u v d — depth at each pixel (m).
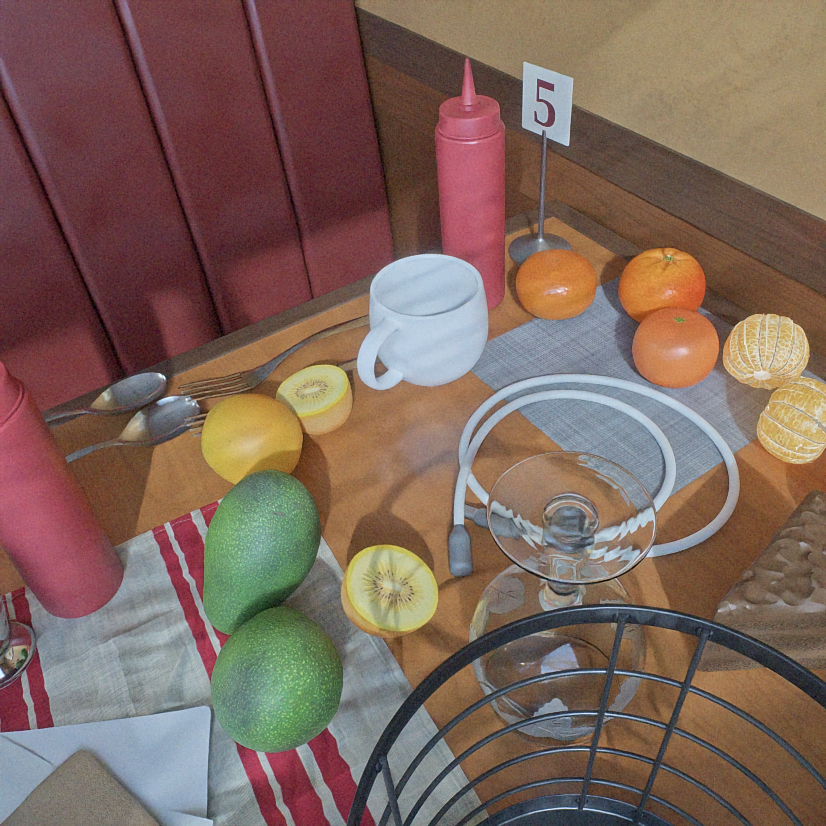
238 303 1.112
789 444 0.501
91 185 0.929
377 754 0.223
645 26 0.638
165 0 0.882
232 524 0.427
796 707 0.407
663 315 0.574
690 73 0.620
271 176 1.044
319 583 0.483
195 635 0.462
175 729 0.417
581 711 0.305
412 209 1.132
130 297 1.019
